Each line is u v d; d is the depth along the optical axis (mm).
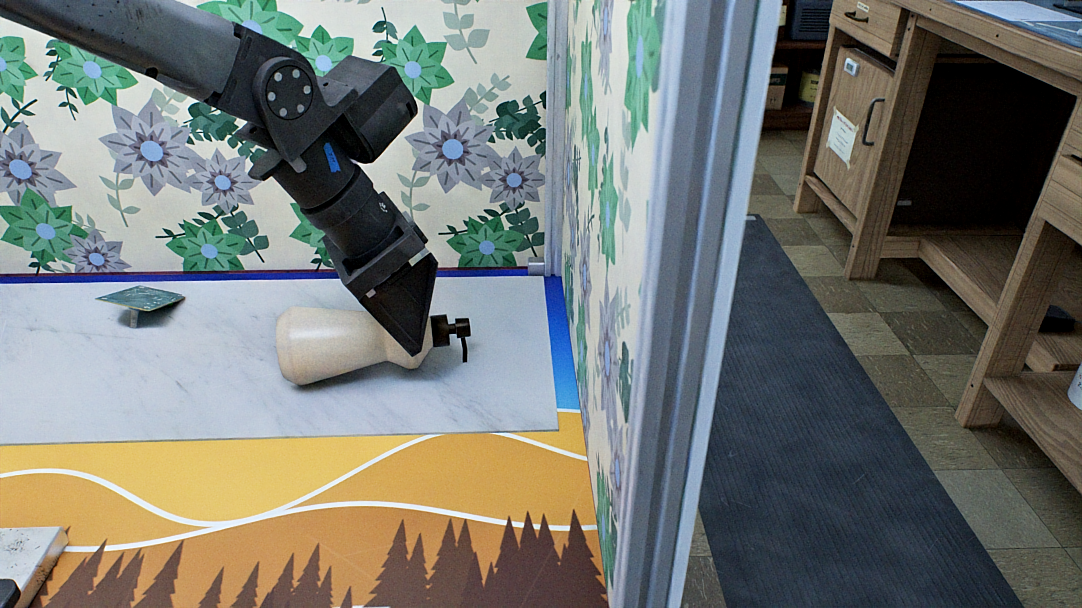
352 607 506
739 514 1607
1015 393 1728
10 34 742
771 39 196
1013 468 1745
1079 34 1543
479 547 551
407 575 529
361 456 631
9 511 574
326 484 603
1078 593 1452
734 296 2388
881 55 2463
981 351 1788
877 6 2225
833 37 2600
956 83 2238
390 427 658
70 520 567
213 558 539
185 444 640
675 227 224
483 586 522
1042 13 1760
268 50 508
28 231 852
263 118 520
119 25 435
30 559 516
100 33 430
